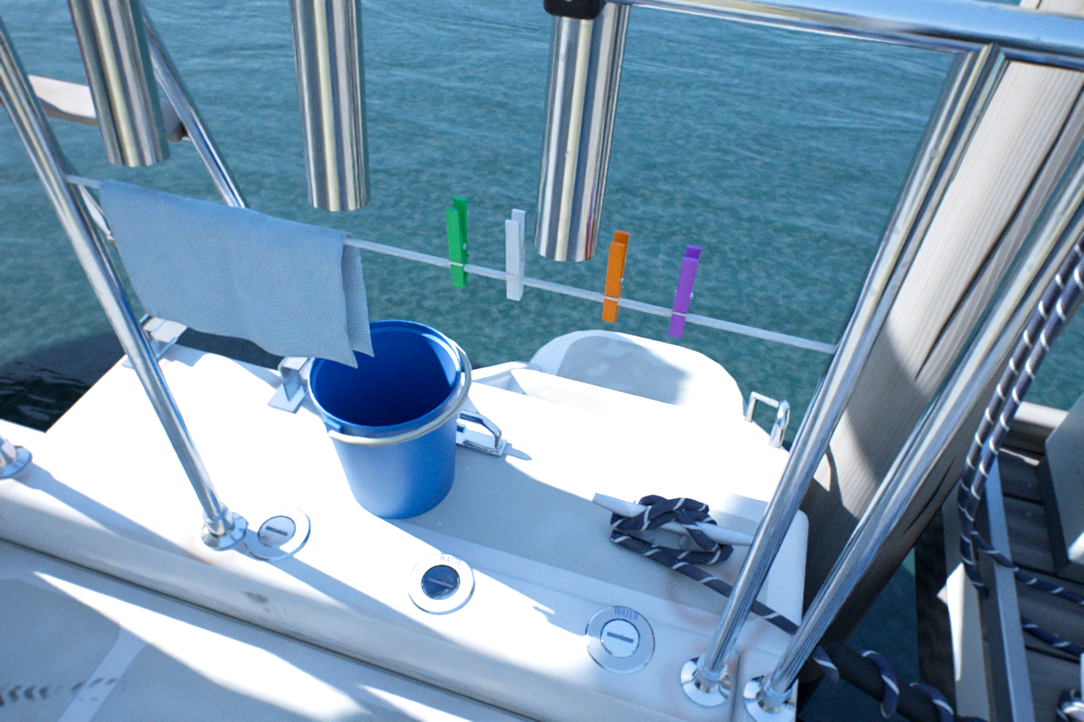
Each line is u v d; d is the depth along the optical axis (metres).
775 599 0.994
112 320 0.754
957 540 1.324
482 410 1.580
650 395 2.364
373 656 1.049
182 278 0.677
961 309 1.003
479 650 0.942
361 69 0.524
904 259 0.455
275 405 1.196
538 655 0.932
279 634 1.091
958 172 0.955
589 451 1.513
